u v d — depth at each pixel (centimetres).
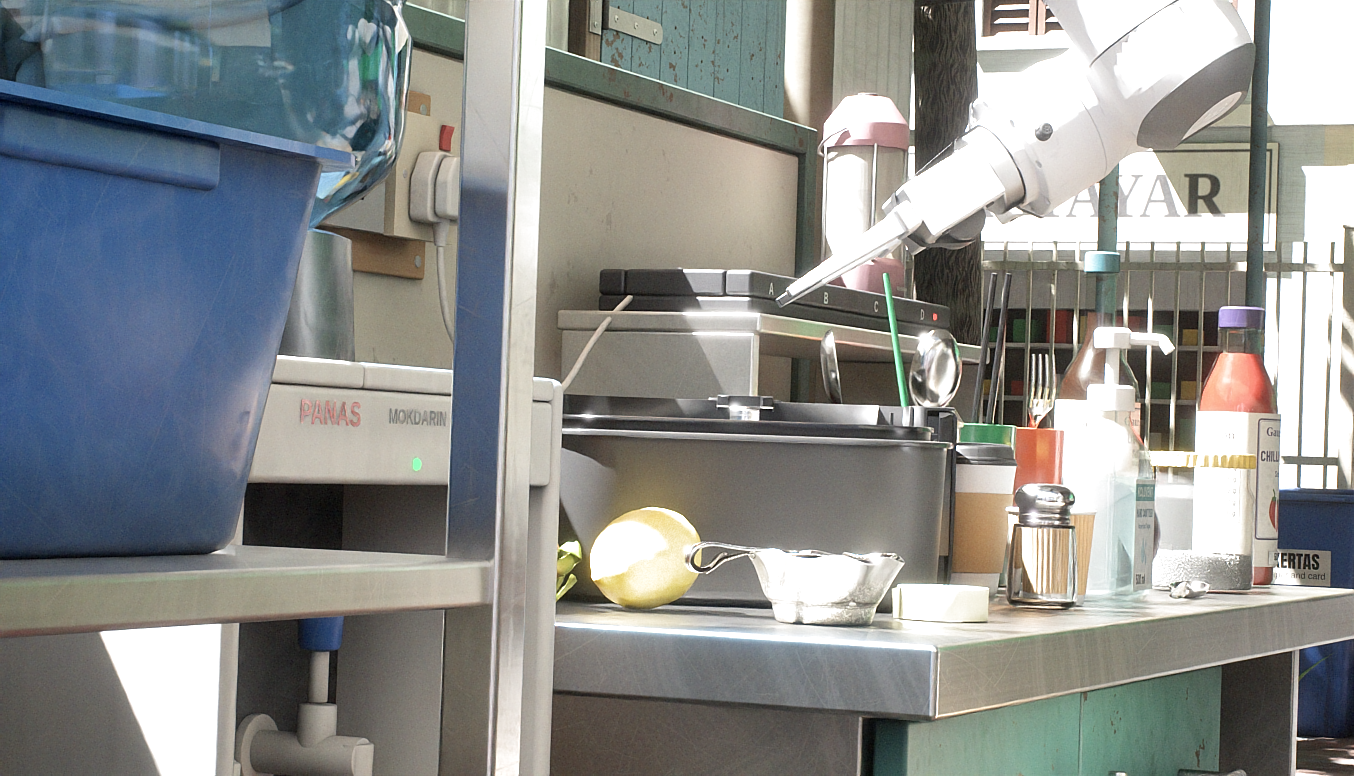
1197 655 204.6
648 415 214.2
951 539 210.3
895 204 196.0
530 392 117.1
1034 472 244.7
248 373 110.2
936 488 189.8
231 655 129.2
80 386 101.0
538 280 230.1
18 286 97.0
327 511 160.4
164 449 106.1
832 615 169.8
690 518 186.9
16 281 96.9
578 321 228.3
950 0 901.3
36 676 132.7
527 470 117.0
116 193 101.0
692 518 186.9
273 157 109.4
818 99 290.4
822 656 158.2
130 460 104.3
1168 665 197.7
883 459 186.7
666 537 177.2
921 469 188.2
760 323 222.3
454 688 115.7
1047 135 193.9
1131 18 188.3
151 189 102.8
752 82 645.4
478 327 115.8
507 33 115.7
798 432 187.7
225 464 109.8
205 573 97.3
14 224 96.3
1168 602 217.6
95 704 131.4
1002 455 214.1
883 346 246.1
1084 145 195.7
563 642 164.5
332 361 136.5
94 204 100.0
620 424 188.1
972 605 178.8
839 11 698.8
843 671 157.7
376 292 207.6
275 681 156.0
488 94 116.0
